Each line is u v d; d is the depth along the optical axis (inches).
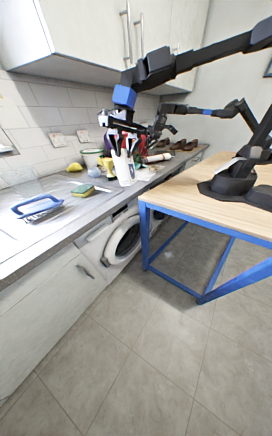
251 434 21.54
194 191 20.72
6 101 23.06
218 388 25.25
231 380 25.95
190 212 16.32
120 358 28.80
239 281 19.68
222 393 24.78
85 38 18.19
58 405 24.31
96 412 23.61
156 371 27.17
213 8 36.70
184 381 26.04
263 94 42.84
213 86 46.69
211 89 47.41
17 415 23.62
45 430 22.40
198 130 57.56
